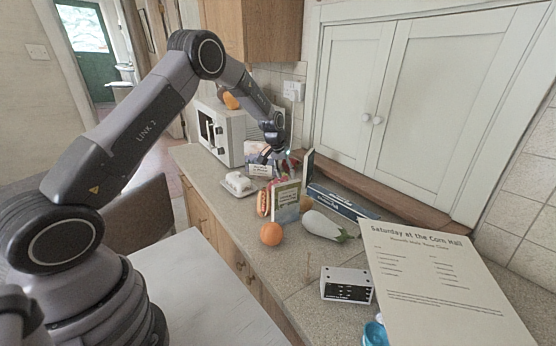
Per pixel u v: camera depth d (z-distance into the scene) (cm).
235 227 90.6
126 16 419.3
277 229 79.7
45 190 37.0
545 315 66.5
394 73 90.5
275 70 146.4
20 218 33.8
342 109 114.2
